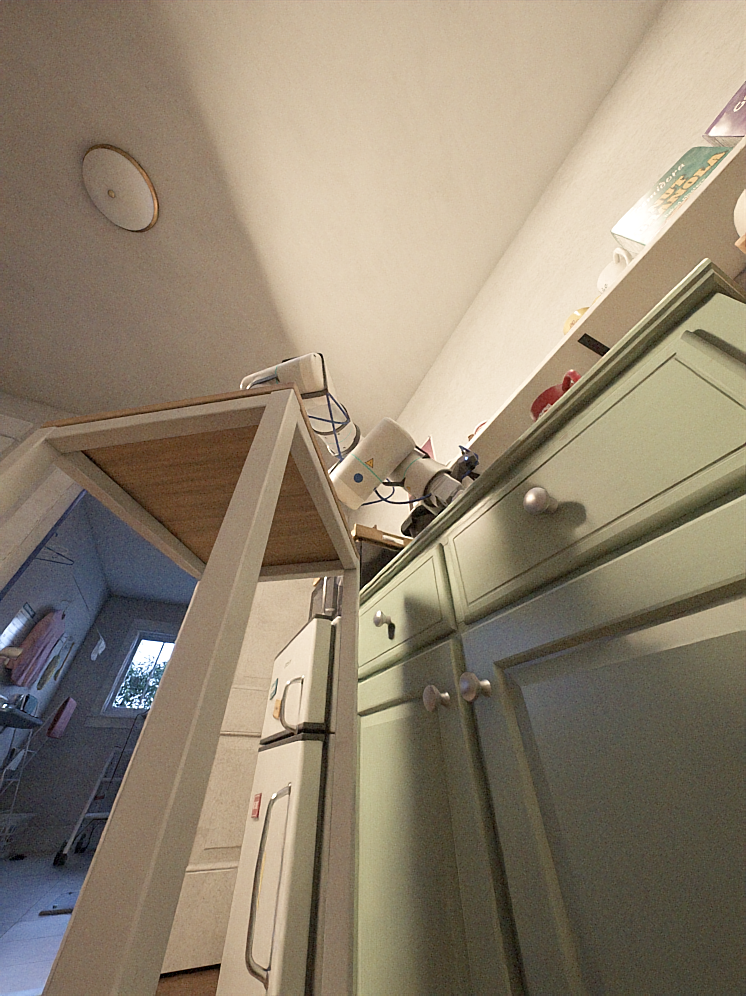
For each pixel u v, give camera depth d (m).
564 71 1.198
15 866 2.573
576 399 0.385
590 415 0.363
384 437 0.691
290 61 1.181
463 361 1.677
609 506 0.314
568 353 0.798
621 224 0.835
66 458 0.420
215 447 0.438
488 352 1.481
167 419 0.374
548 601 0.335
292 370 0.726
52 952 1.297
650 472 0.290
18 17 1.113
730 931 0.181
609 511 0.313
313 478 0.446
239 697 1.704
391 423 0.695
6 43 1.152
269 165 1.381
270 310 1.809
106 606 4.495
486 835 0.331
